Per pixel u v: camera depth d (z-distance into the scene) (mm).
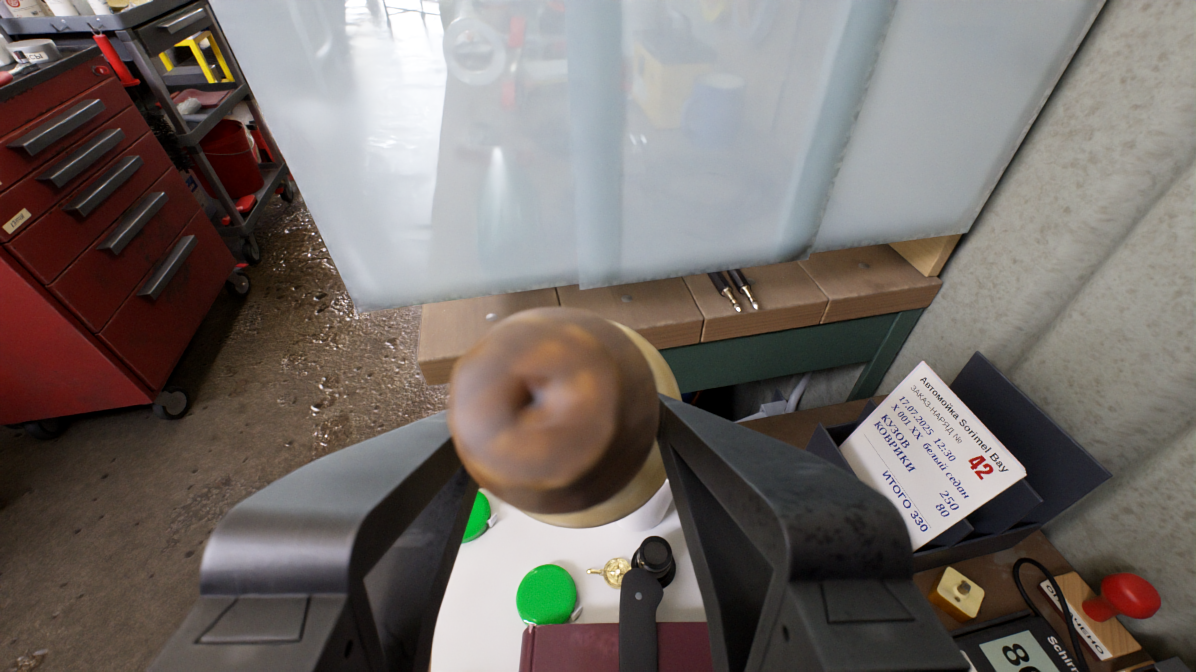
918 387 404
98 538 1180
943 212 484
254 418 1444
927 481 392
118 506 1241
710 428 109
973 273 482
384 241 2151
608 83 998
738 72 850
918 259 523
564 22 1525
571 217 504
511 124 836
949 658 60
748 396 1065
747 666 83
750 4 779
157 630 1037
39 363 1164
